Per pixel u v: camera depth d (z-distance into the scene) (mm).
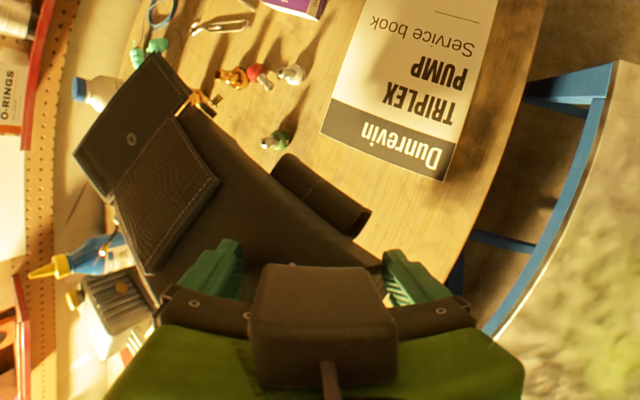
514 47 278
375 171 260
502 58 276
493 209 927
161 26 379
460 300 71
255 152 286
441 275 209
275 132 278
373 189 254
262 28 339
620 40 1045
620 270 149
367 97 281
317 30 323
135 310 149
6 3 113
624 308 124
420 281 90
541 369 110
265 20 342
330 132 275
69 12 251
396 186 251
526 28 282
